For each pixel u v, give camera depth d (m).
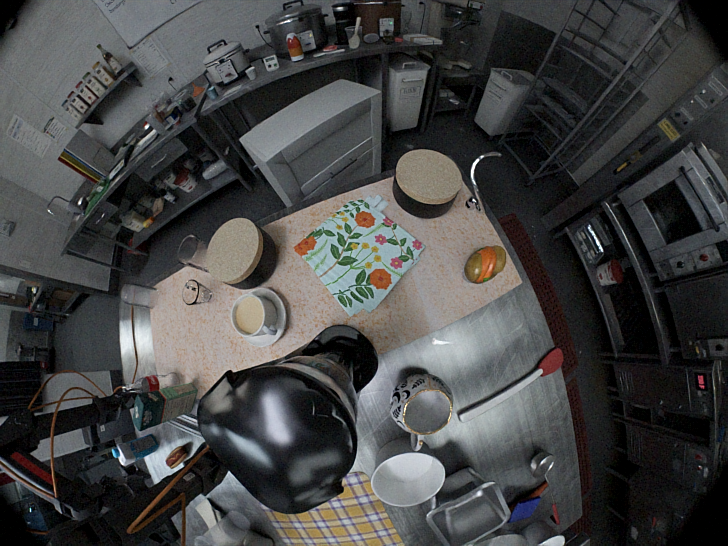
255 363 0.404
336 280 0.372
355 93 0.846
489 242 0.438
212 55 0.659
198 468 0.201
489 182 1.469
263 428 0.110
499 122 1.342
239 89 0.813
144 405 0.223
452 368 0.366
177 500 0.113
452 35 0.904
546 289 1.137
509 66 1.232
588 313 1.021
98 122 0.648
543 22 0.599
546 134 1.328
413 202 0.418
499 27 0.981
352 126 0.929
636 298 0.814
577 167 1.156
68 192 0.824
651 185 0.356
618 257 0.928
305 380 0.128
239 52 0.739
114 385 1.074
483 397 0.335
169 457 0.294
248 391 0.124
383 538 0.226
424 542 0.209
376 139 1.144
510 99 1.079
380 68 1.132
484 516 0.185
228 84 0.893
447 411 0.299
